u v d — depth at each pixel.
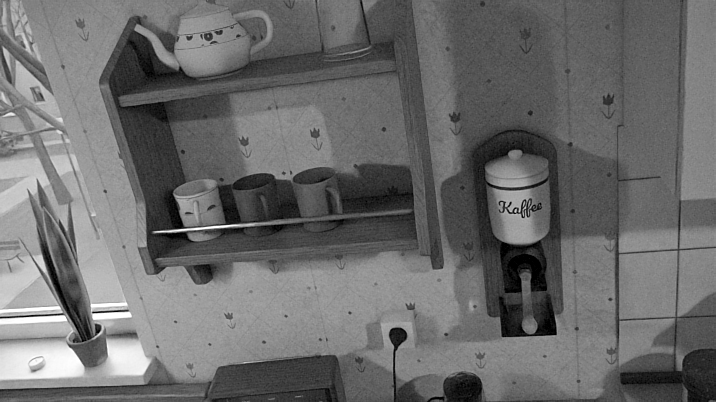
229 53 1.068
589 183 1.196
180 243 1.219
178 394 1.517
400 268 1.335
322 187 1.124
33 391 1.624
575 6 1.076
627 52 1.060
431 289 1.343
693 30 0.758
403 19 1.005
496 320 1.349
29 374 1.559
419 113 1.073
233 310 1.448
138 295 1.474
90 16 1.220
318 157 1.262
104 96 1.092
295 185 1.137
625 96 1.104
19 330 1.707
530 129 1.173
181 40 1.072
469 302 1.341
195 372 1.541
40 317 1.707
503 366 1.393
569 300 1.302
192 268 1.328
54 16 1.231
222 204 1.340
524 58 1.124
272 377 1.349
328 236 1.139
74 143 1.338
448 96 1.172
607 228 1.226
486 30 1.115
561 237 1.249
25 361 1.616
